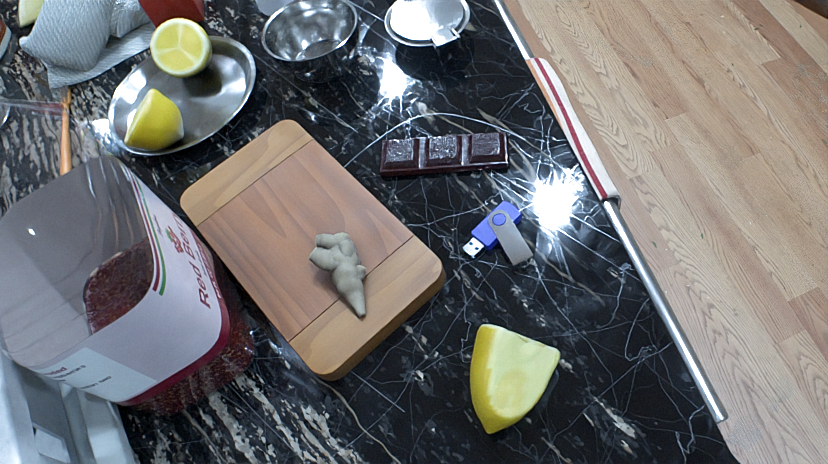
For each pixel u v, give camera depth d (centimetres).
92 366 28.1
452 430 37.3
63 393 37.4
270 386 38.5
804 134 165.0
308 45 54.1
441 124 49.5
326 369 37.3
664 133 164.6
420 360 39.5
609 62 178.0
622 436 37.1
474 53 53.7
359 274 39.7
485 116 49.9
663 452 36.6
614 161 159.7
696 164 159.4
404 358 39.6
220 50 53.6
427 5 53.3
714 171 158.3
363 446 36.7
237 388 38.4
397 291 40.1
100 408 34.5
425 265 41.0
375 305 39.6
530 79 52.1
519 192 46.2
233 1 58.0
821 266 144.3
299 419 37.5
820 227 149.9
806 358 132.7
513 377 35.1
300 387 38.5
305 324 38.8
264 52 54.1
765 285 141.8
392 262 41.2
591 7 190.6
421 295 40.2
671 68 177.0
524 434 37.2
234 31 55.7
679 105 169.7
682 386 38.7
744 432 124.7
